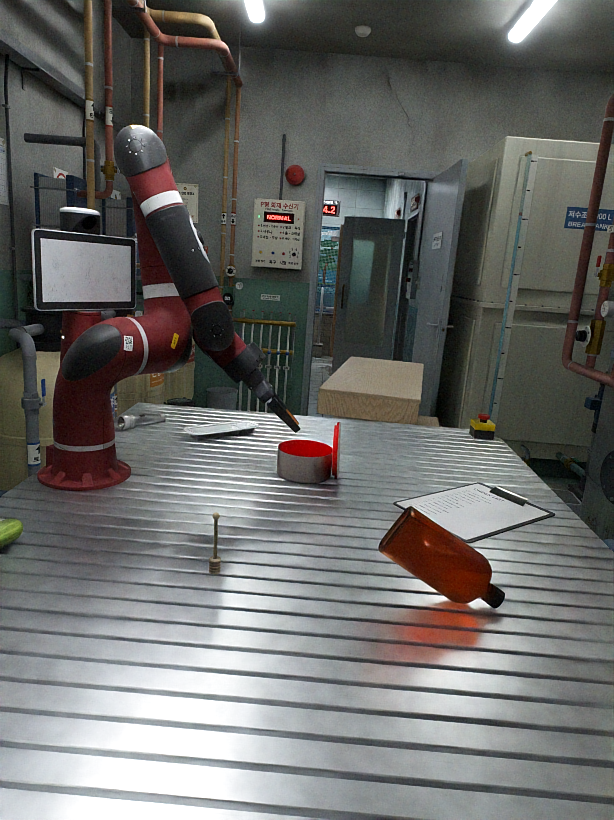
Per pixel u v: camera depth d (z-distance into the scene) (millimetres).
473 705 733
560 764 652
